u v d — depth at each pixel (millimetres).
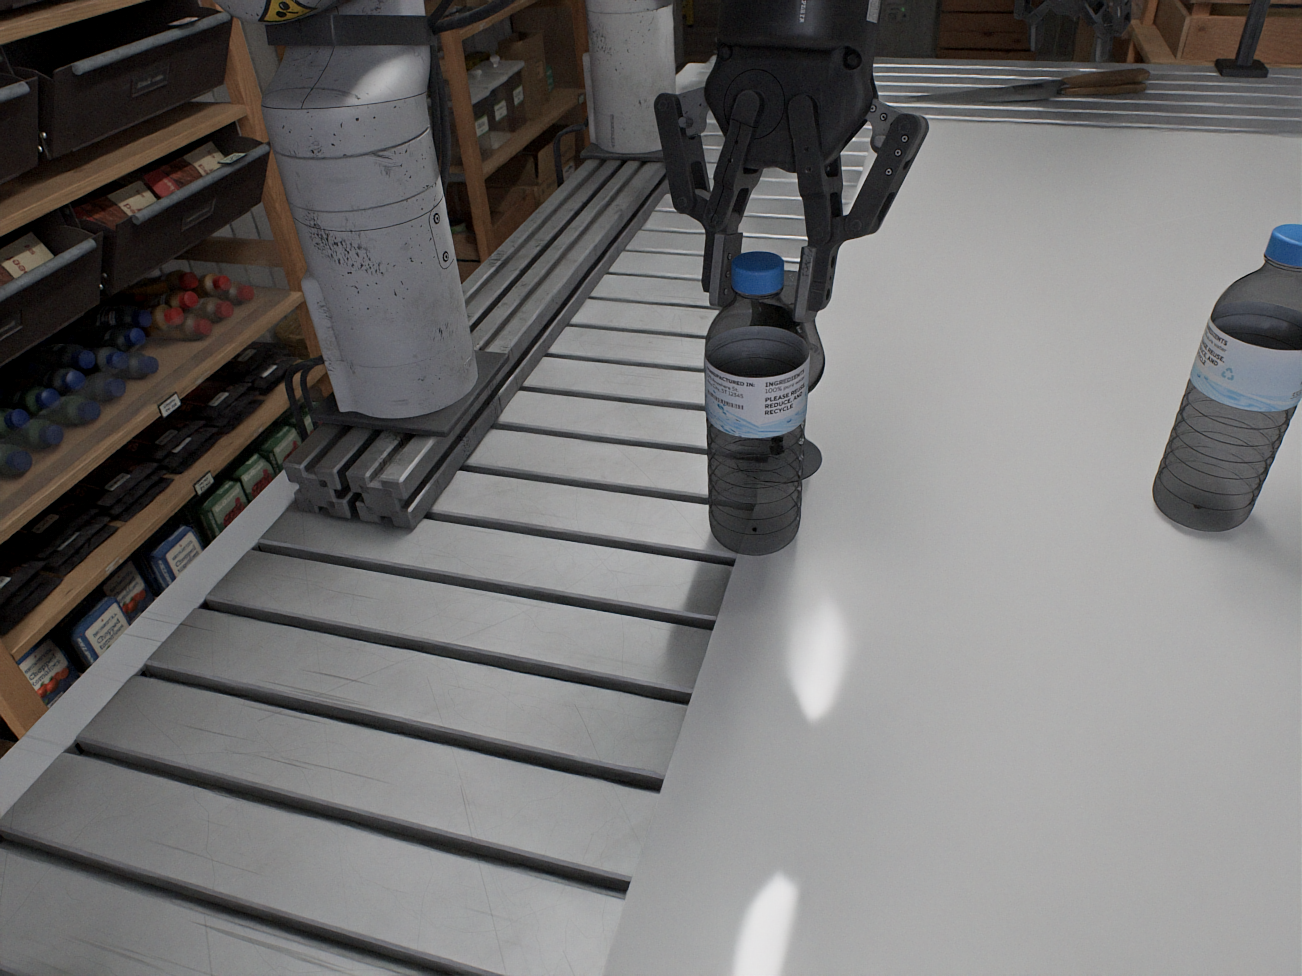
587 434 670
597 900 390
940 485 595
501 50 2740
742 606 519
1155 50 1568
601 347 767
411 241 549
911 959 361
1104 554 536
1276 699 448
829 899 382
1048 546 544
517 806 428
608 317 809
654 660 494
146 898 400
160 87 1381
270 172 1641
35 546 1374
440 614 530
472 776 442
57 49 1506
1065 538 549
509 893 394
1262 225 887
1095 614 499
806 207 445
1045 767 426
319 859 411
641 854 403
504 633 516
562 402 703
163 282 1646
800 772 431
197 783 461
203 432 1649
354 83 502
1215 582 513
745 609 517
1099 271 825
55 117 1211
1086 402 661
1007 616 502
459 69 2219
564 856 407
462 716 471
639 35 942
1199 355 504
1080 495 579
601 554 564
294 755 457
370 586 552
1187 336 727
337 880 403
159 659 513
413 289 564
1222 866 383
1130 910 370
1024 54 4302
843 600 518
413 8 510
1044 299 788
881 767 431
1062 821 404
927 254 871
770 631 503
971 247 879
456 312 601
